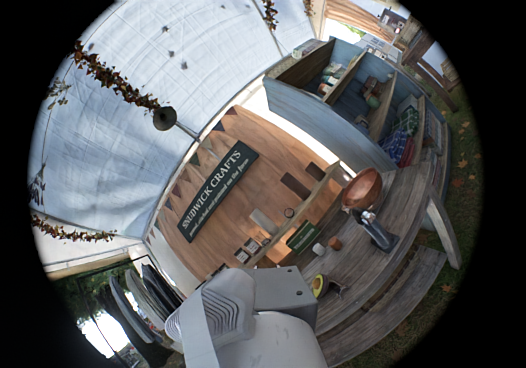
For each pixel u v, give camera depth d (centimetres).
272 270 13.7
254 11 51.8
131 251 96.5
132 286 51.2
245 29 64.8
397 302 16.7
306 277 38.4
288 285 9.6
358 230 33.0
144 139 80.1
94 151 47.0
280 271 13.1
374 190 27.3
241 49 79.9
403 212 17.9
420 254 20.9
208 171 106.0
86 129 34.5
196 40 53.6
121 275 153.7
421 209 13.2
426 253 18.0
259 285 10.1
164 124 69.8
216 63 78.8
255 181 96.7
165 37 38.3
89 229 57.2
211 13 39.8
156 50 41.9
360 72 66.9
